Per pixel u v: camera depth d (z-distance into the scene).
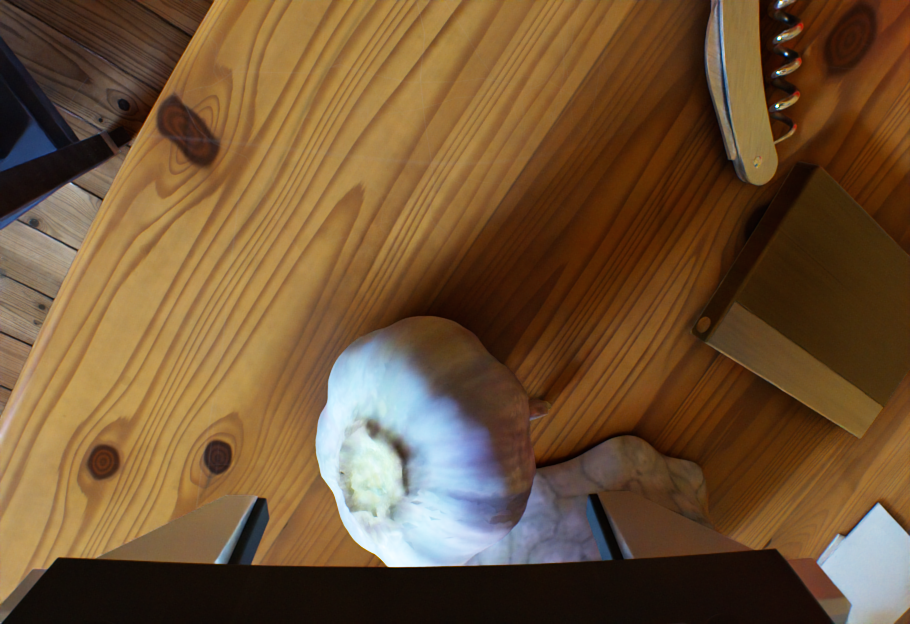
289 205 0.141
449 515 0.124
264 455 0.163
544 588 0.063
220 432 0.157
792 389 0.196
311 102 0.134
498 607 0.061
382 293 0.155
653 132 0.159
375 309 0.156
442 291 0.160
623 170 0.161
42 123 0.657
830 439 0.230
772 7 0.150
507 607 0.061
